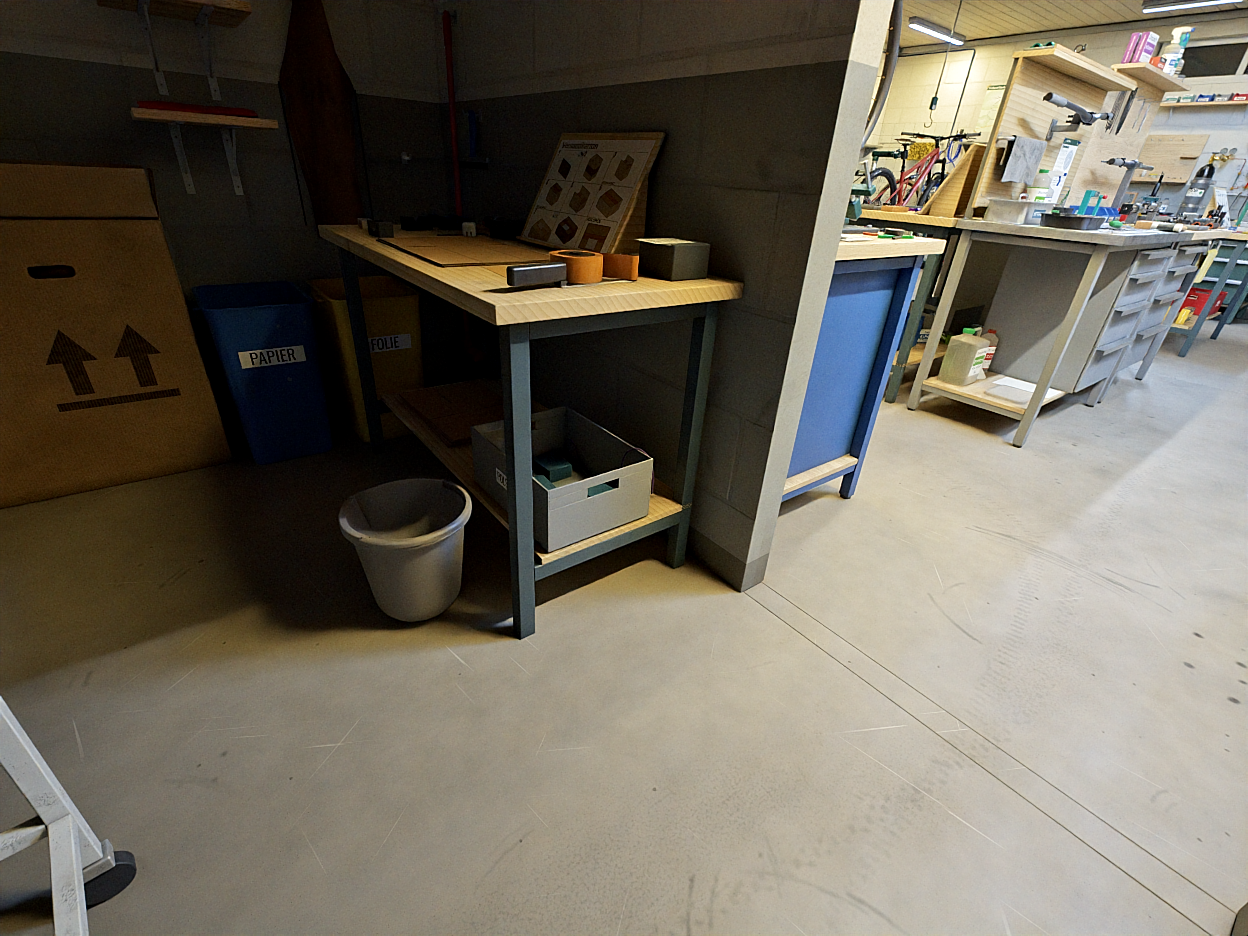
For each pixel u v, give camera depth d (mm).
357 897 865
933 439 2579
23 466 1685
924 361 2776
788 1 1038
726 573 1575
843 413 1839
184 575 1485
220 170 1929
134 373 1753
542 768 1067
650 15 1301
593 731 1144
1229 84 5567
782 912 880
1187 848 1003
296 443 2050
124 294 1665
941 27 6608
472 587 1508
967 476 2263
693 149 1297
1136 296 2681
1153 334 3104
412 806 991
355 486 1929
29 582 1429
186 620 1346
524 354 1035
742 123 1179
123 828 933
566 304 1011
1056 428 2789
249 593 1439
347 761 1058
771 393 1294
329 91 1894
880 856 962
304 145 2031
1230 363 4160
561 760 1084
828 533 1838
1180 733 1221
